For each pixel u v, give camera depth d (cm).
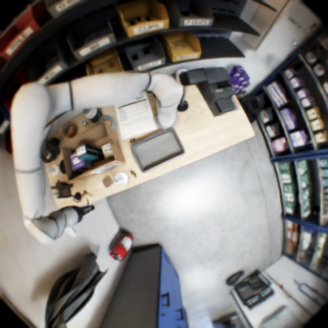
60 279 36.4
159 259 116.6
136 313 47.2
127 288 77.6
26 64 16.7
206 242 156.3
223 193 160.4
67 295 26.9
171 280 105.4
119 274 97.8
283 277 104.5
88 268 53.9
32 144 14.9
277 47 36.9
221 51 45.0
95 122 72.0
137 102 73.4
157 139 72.0
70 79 41.8
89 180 70.6
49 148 59.2
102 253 95.8
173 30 26.4
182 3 22.4
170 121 64.5
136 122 72.6
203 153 72.2
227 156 163.2
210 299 148.3
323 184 71.3
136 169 71.3
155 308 51.1
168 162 67.8
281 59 66.1
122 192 159.2
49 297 20.1
